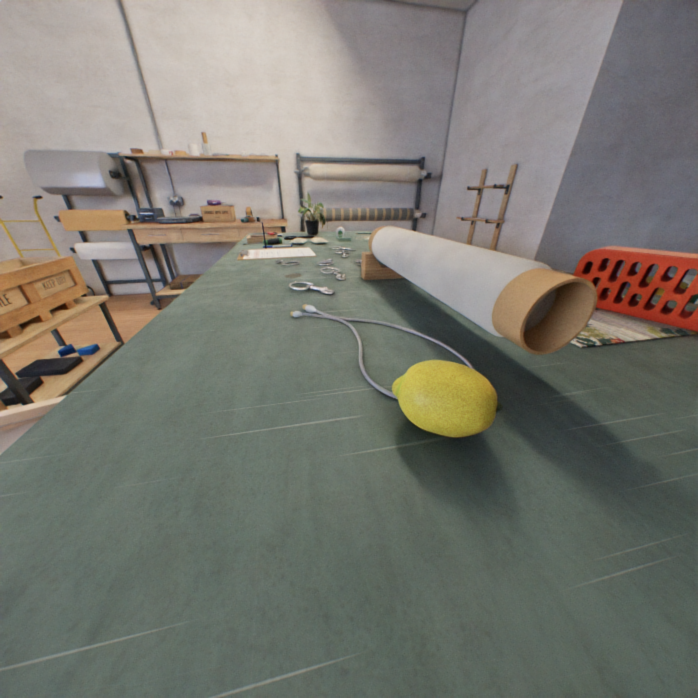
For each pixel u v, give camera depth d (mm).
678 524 193
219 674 132
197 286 725
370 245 772
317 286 725
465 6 2743
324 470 231
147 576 166
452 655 137
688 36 1728
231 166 3065
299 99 2898
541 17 2052
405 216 3425
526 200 2330
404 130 3222
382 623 148
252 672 132
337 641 142
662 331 471
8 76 2431
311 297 643
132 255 3025
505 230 2587
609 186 2122
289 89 2844
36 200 2704
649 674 132
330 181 3330
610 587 161
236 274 842
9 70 2415
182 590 160
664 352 411
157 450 250
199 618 149
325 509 202
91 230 2830
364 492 214
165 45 2525
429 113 3189
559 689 128
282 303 605
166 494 212
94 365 1744
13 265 1606
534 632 145
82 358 1806
